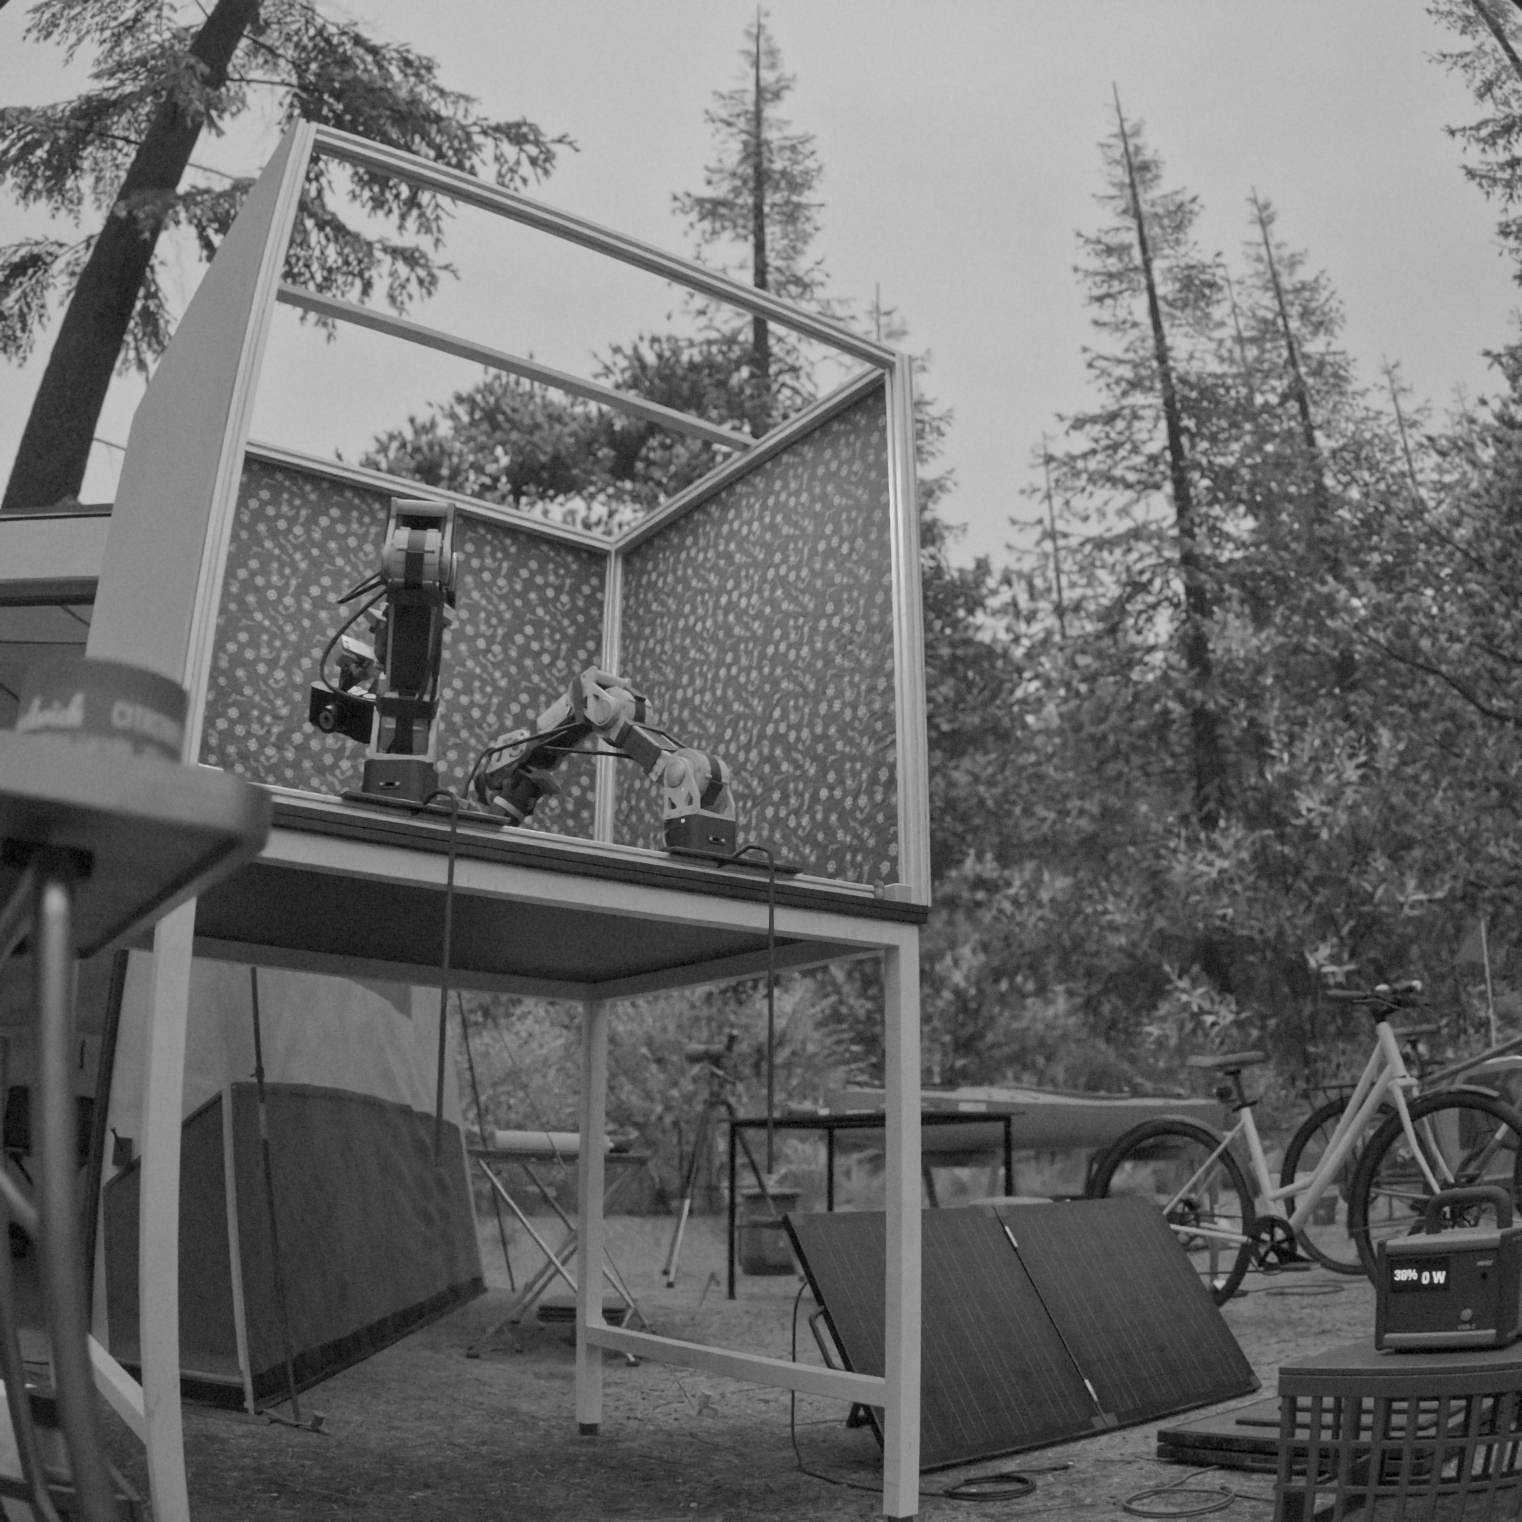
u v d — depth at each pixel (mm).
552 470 19626
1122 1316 2624
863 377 2303
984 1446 2187
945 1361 2312
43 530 2887
